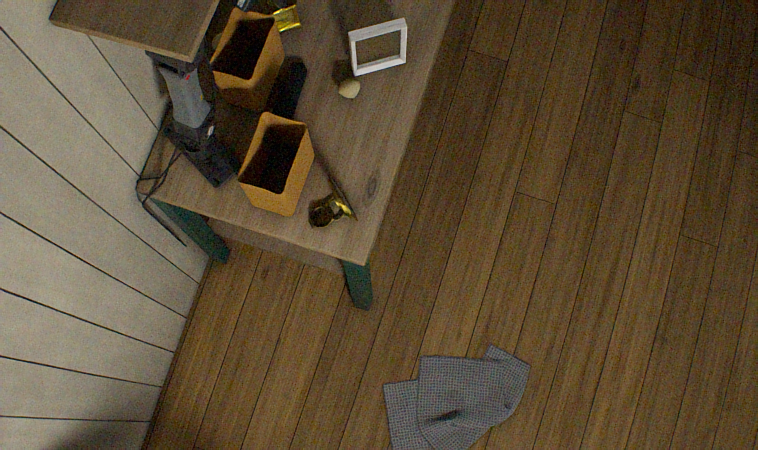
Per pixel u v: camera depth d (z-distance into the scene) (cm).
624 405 229.7
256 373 234.4
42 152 125.6
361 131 171.3
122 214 167.0
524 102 253.3
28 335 139.0
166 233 198.4
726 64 255.7
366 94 173.3
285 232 166.3
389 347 235.6
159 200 174.5
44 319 143.9
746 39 257.9
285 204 157.7
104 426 192.7
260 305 239.3
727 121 250.7
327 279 240.8
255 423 230.9
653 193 245.2
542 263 240.6
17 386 139.6
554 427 228.7
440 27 176.9
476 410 229.5
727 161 247.3
